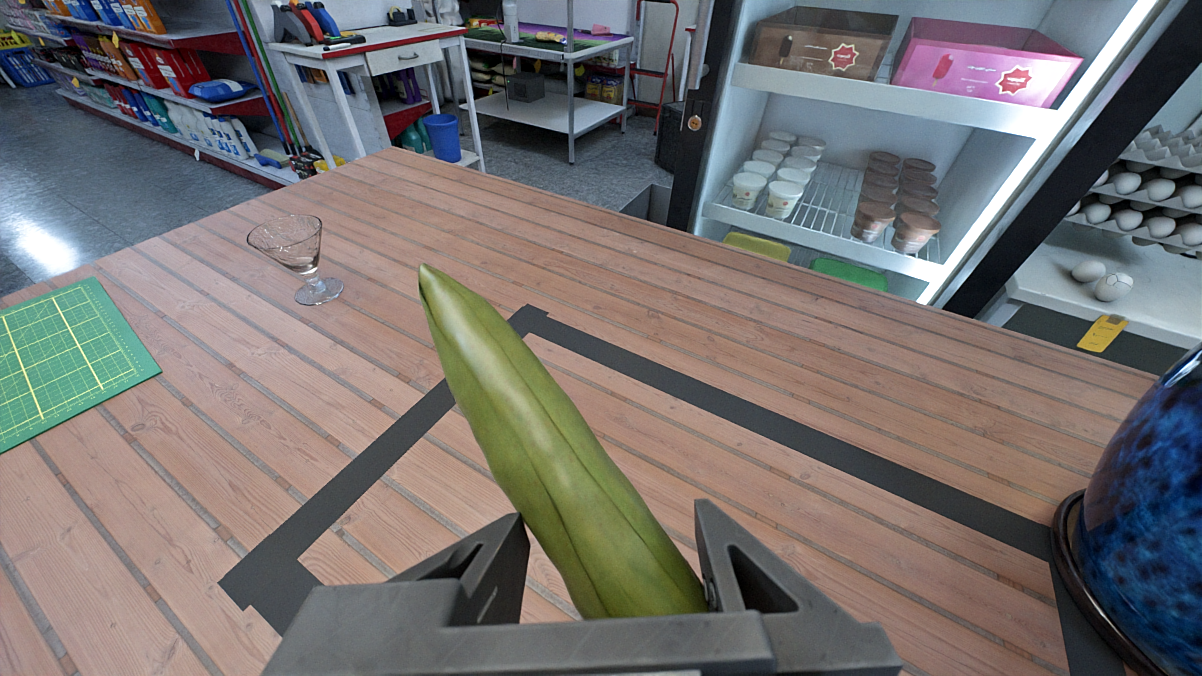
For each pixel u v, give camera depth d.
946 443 0.421
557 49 2.671
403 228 0.703
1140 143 0.739
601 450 0.130
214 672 0.276
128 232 2.293
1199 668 0.248
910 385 0.477
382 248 0.657
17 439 0.394
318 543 0.338
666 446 0.412
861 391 0.469
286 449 0.398
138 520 0.346
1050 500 0.379
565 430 0.125
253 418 0.423
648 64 3.734
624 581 0.107
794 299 0.588
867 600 0.317
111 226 2.336
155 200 2.572
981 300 0.712
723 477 0.389
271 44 1.771
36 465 0.378
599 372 0.480
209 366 0.471
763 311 0.567
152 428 0.411
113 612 0.298
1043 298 0.753
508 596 0.106
